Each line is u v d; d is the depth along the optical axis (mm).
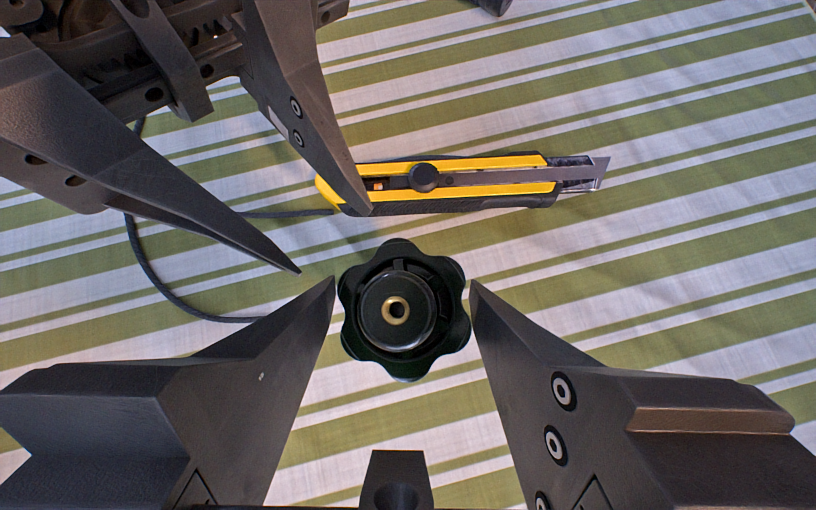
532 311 200
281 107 121
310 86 107
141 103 99
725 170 219
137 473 50
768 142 223
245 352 72
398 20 258
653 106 232
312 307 100
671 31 247
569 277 204
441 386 191
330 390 192
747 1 252
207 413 57
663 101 233
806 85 232
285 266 100
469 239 212
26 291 213
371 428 187
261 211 221
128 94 94
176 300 204
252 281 210
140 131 240
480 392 190
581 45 247
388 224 216
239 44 110
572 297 201
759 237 207
